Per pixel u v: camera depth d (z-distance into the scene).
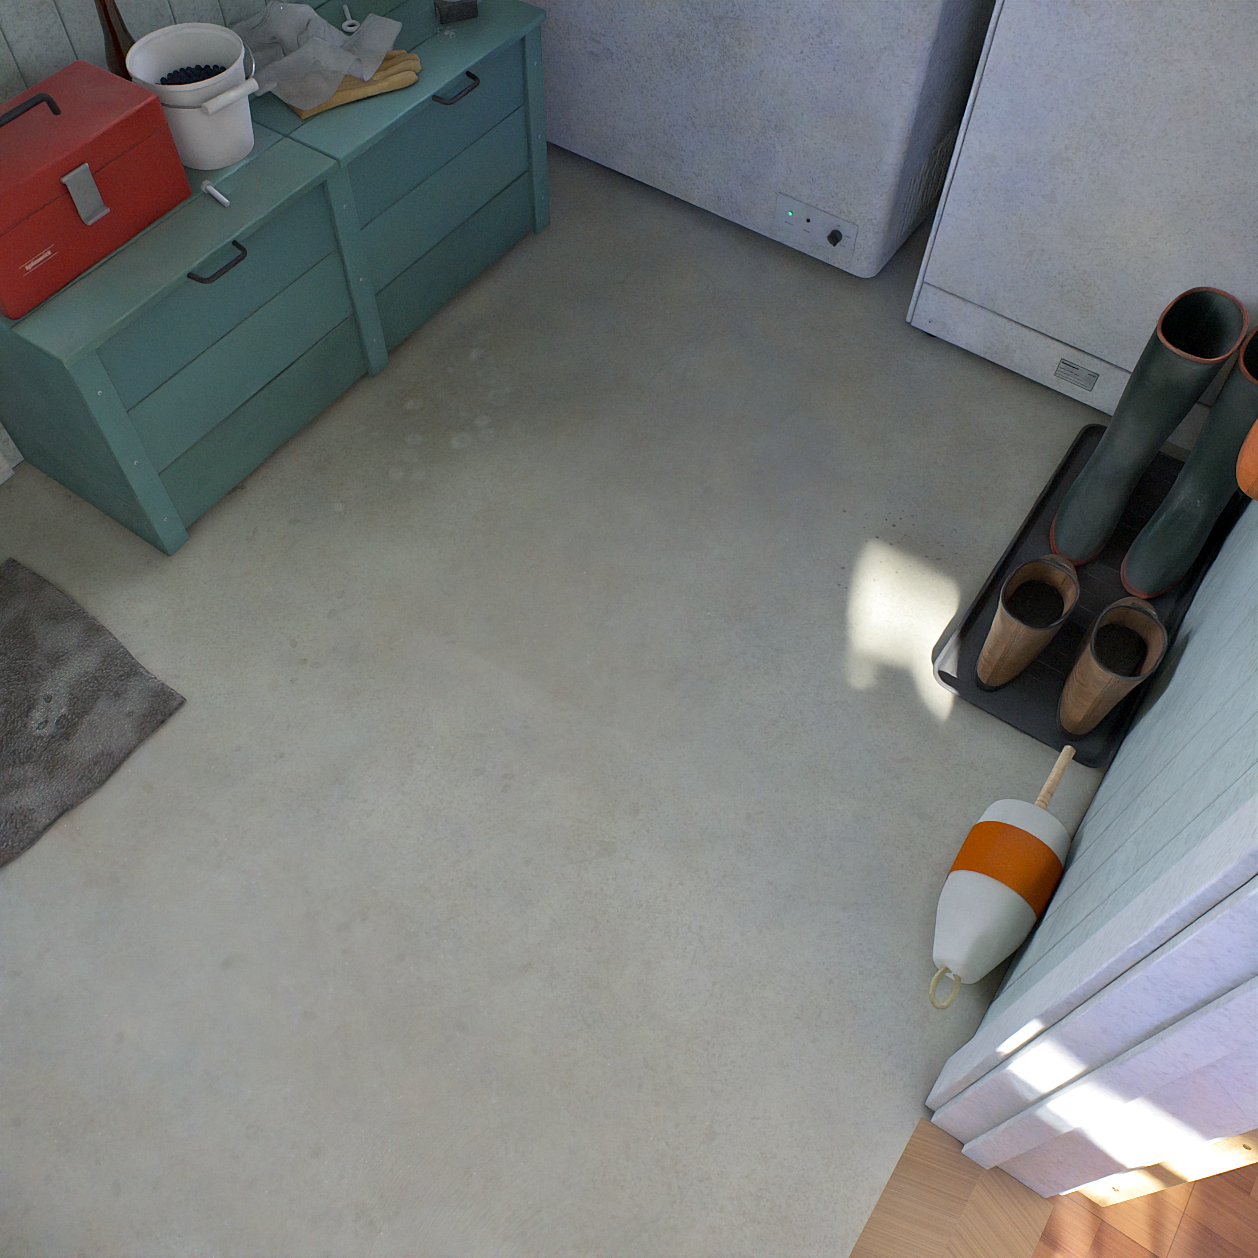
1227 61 1.533
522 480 1.996
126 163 1.570
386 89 1.842
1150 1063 0.932
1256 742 0.918
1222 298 1.717
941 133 2.144
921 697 1.765
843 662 1.798
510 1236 1.349
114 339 1.585
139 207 1.624
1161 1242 1.351
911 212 2.229
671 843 1.627
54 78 1.580
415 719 1.733
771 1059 1.465
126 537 1.917
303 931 1.550
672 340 2.195
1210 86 1.568
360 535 1.925
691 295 2.267
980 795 1.674
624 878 1.598
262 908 1.566
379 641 1.809
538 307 2.242
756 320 2.230
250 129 1.740
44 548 1.902
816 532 1.941
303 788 1.667
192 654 1.791
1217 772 0.992
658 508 1.966
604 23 2.171
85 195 1.527
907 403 2.111
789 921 1.566
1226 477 1.775
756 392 2.122
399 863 1.605
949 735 1.729
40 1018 1.480
